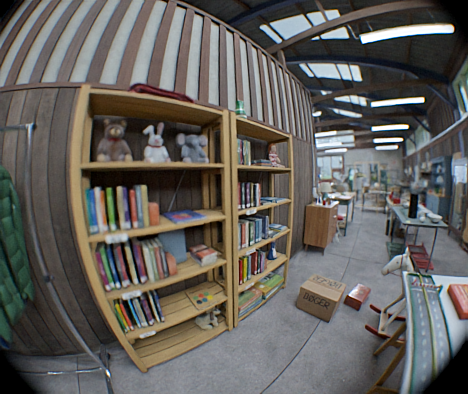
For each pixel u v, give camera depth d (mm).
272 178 1741
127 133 839
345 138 10301
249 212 1121
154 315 768
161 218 903
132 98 609
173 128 1045
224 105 1342
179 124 1072
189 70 1117
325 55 3385
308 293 1172
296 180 2272
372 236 2553
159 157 811
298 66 5066
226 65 1337
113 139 644
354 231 3049
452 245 919
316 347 732
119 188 627
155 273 724
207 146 1176
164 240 889
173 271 802
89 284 650
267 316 1205
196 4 2481
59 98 508
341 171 11093
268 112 1785
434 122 2060
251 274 1332
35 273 402
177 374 579
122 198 679
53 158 539
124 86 776
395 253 1657
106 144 620
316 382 428
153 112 815
